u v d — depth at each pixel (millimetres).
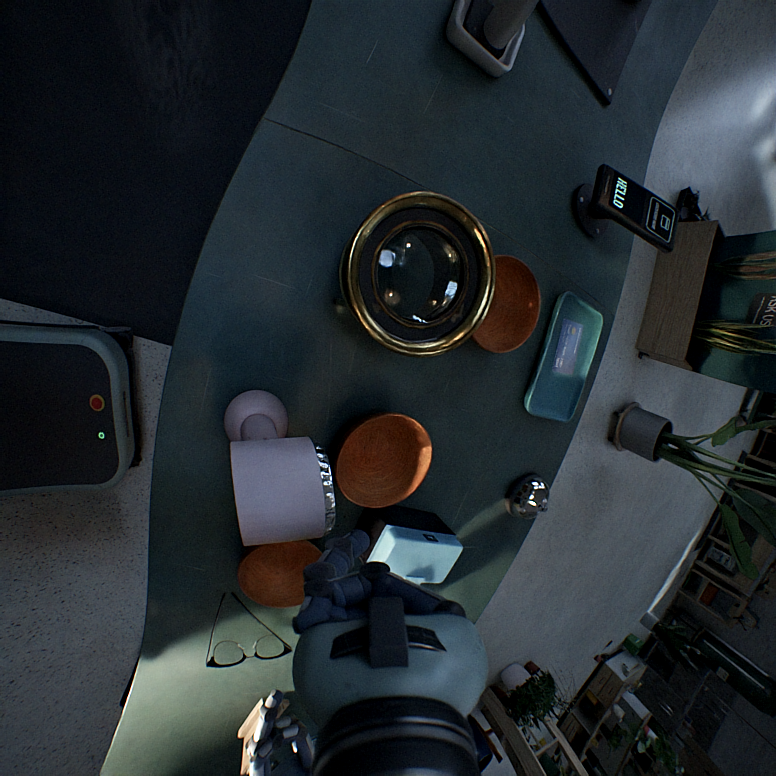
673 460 1856
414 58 352
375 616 130
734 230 2641
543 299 536
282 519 239
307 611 157
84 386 775
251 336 380
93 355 770
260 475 238
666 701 5290
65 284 867
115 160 839
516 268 453
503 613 2389
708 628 5427
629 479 2635
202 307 348
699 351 1886
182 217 985
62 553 1052
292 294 387
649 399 2443
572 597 2883
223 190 1018
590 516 2488
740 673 4786
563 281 545
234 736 527
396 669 114
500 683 2926
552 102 449
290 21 918
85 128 796
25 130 761
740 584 4858
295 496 242
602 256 573
